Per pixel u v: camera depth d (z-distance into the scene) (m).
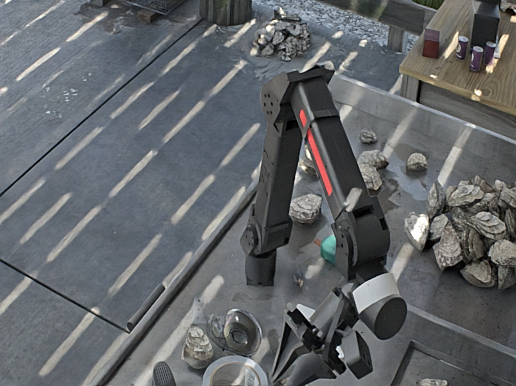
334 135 1.293
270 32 4.251
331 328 1.262
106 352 2.750
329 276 1.666
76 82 3.982
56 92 3.908
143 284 3.001
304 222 1.760
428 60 2.656
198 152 3.613
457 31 2.827
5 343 2.741
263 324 1.560
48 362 2.697
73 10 4.539
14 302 2.886
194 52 4.249
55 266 3.037
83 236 3.170
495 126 2.571
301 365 1.322
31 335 2.778
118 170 3.487
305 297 1.619
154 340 1.513
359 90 2.100
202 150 3.625
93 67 4.093
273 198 1.492
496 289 1.661
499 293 1.653
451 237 1.670
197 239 3.198
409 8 4.235
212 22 4.494
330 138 1.289
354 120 2.087
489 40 2.694
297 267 1.680
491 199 1.723
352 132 2.047
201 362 1.469
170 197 3.376
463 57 2.668
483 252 1.679
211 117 3.818
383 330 1.234
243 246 1.603
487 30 2.680
